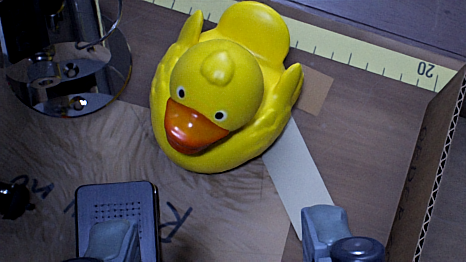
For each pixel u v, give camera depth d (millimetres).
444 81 481
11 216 401
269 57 426
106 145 431
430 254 446
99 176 426
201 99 376
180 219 428
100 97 434
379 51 478
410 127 469
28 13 385
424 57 483
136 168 431
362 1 1454
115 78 439
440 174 390
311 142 454
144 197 414
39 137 426
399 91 474
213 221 431
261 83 391
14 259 407
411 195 426
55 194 419
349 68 472
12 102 428
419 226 386
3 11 391
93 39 391
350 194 450
